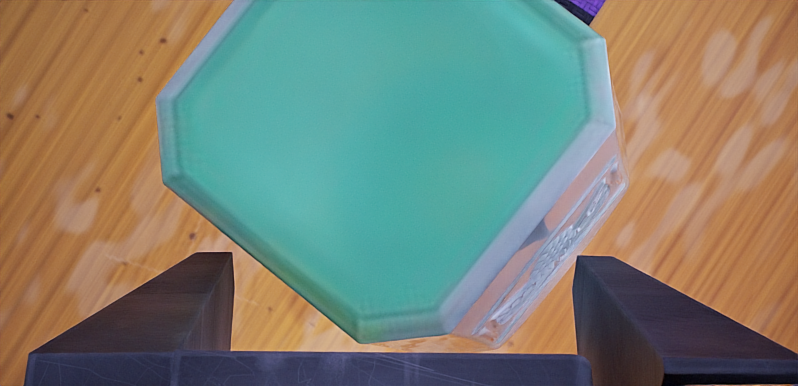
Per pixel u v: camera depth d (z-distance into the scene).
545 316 0.573
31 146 0.567
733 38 0.568
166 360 0.231
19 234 0.568
